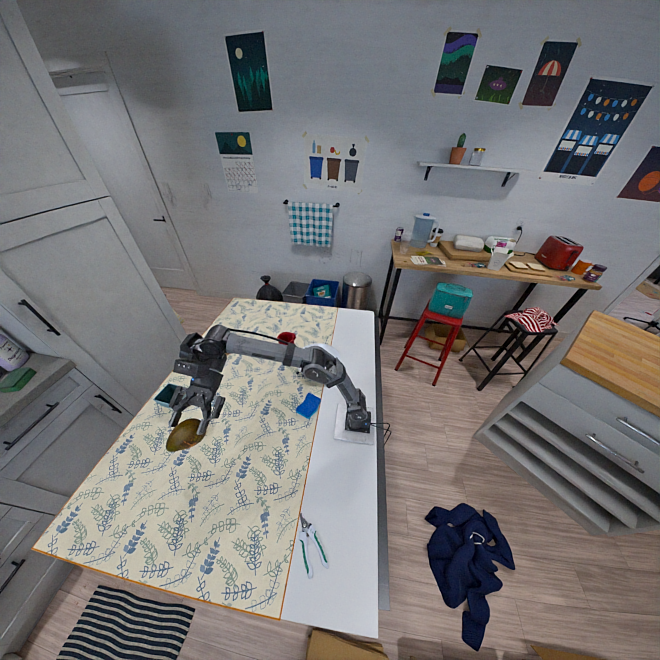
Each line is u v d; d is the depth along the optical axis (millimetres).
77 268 893
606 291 2021
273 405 937
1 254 673
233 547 602
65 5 1295
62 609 918
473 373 2038
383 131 1547
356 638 910
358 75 1376
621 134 1327
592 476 1140
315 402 922
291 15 1240
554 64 1194
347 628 499
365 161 1685
